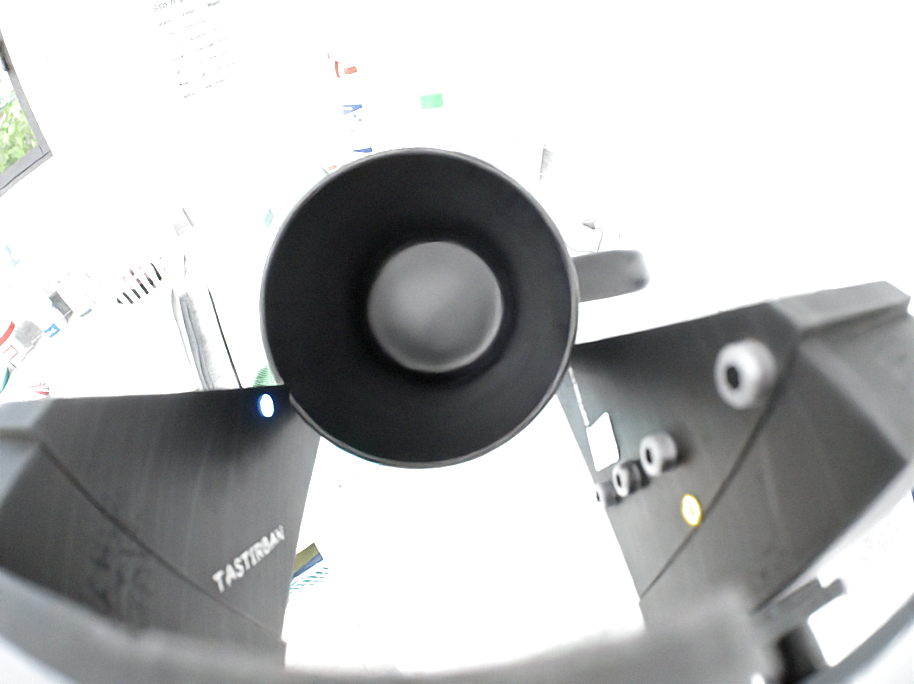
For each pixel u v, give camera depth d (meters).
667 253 0.530
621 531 0.068
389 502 0.327
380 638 0.245
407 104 0.956
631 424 0.062
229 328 0.505
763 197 0.406
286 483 0.080
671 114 0.453
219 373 0.448
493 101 0.722
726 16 0.304
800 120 0.308
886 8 0.144
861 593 0.156
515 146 0.592
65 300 0.538
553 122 0.637
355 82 0.718
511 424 0.096
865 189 0.278
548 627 0.241
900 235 0.258
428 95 0.502
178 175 0.679
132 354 0.434
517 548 0.290
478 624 0.249
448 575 0.279
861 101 0.231
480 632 0.244
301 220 0.093
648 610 0.055
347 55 0.677
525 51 0.582
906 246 0.256
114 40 0.420
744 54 0.318
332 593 0.866
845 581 0.198
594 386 0.079
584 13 0.451
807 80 0.273
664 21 0.371
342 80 0.727
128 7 0.398
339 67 0.779
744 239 0.452
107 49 0.420
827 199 0.328
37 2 0.252
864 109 0.233
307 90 0.767
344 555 0.294
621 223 0.589
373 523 0.314
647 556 0.056
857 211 0.299
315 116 0.819
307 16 0.652
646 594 0.056
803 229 0.376
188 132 0.643
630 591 0.251
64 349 0.521
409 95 0.940
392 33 0.800
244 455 0.065
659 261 0.519
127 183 0.604
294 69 0.715
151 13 0.431
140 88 0.517
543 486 0.326
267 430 0.076
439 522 0.312
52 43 0.327
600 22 0.443
